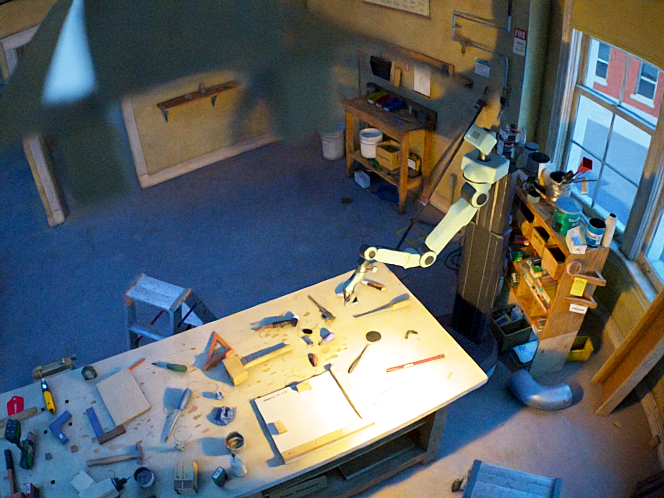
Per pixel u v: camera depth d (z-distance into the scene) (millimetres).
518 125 3644
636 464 2549
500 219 2602
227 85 5286
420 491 2622
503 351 3425
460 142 3917
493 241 2699
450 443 2872
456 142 4324
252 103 5722
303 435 2023
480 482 1911
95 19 173
